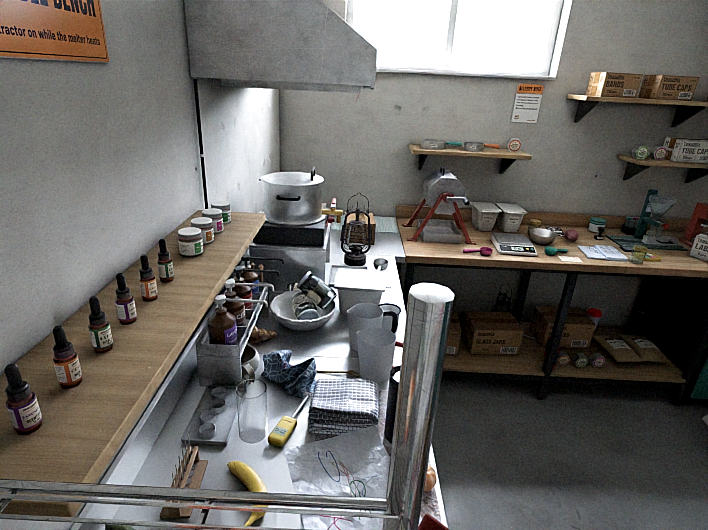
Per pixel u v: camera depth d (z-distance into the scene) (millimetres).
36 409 494
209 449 1039
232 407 1166
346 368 1350
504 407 2551
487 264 2242
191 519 876
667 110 2555
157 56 1000
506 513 1924
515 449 2263
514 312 3061
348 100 2570
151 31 966
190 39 1158
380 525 880
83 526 770
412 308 235
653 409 2595
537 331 2886
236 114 1680
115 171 849
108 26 801
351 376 1315
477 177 2731
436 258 2235
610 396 2686
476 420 2443
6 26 561
